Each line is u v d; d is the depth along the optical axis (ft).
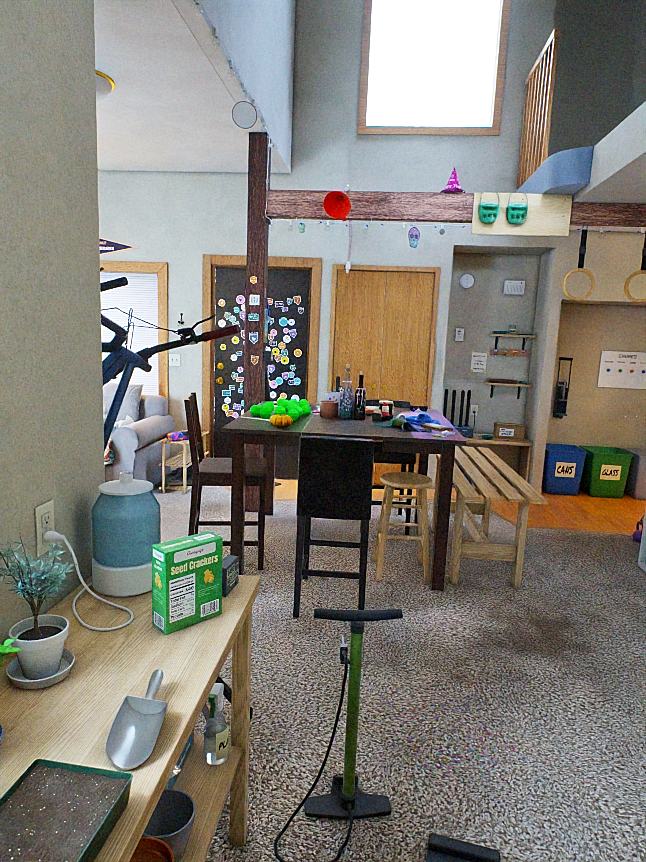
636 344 18.870
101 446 5.207
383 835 5.679
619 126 11.030
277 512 15.640
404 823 5.829
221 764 5.094
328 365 18.318
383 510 12.172
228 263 18.107
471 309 19.213
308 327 18.225
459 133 16.822
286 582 11.307
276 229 17.835
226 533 13.876
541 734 7.233
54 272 4.308
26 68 3.845
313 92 17.082
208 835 4.375
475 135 16.829
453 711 7.609
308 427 11.275
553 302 17.367
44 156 4.101
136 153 16.117
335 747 6.858
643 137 9.947
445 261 17.487
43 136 4.076
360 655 5.652
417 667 8.586
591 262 17.076
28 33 3.845
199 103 12.334
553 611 10.549
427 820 5.876
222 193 17.821
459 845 5.449
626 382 19.058
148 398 18.120
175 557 4.127
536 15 16.166
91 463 5.040
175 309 18.563
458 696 7.932
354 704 5.725
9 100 3.694
